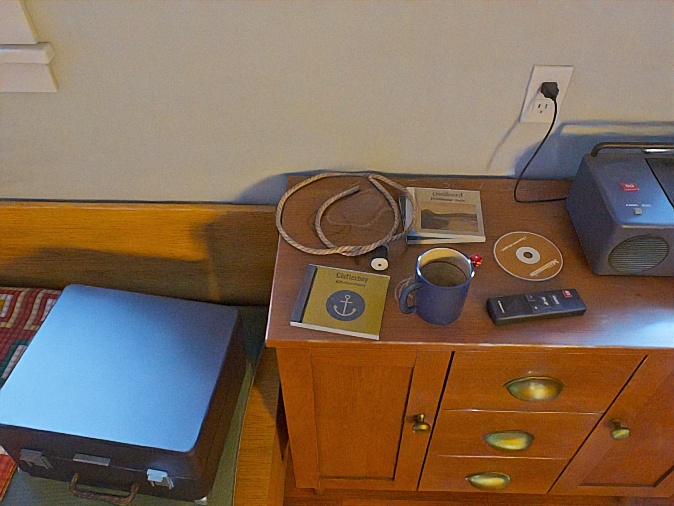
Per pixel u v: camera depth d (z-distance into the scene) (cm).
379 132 107.2
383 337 85.9
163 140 110.0
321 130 107.2
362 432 110.9
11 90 101.2
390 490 143.4
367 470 124.4
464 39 93.4
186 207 118.8
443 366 91.1
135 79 100.5
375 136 107.9
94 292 109.8
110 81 100.9
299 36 93.8
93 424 90.7
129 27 93.5
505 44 93.8
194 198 120.8
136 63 98.2
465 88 99.9
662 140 106.7
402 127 106.2
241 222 120.7
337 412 105.2
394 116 104.5
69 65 98.8
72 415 91.5
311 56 96.3
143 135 109.2
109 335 102.9
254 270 132.0
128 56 97.3
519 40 93.2
